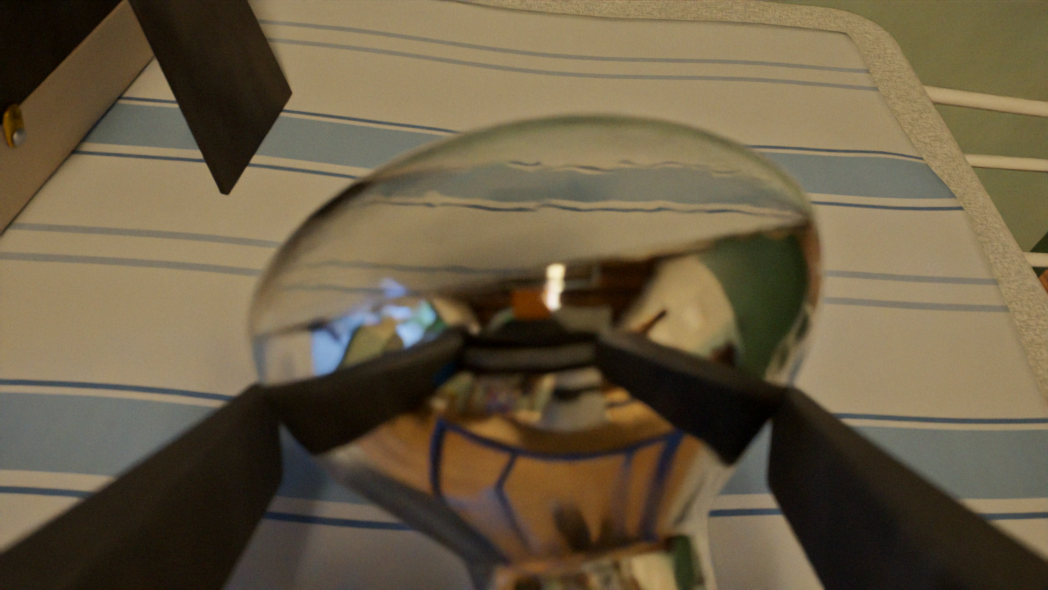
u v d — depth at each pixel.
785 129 0.320
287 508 0.195
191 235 0.245
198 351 0.220
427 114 0.296
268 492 0.110
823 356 0.249
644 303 0.077
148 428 0.204
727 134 0.313
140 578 0.074
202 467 0.089
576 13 0.355
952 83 0.537
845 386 0.242
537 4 0.355
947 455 0.231
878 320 0.261
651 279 0.077
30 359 0.211
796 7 0.384
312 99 0.293
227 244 0.245
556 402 0.078
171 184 0.257
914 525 0.075
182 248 0.241
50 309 0.222
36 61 0.218
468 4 0.346
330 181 0.268
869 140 0.322
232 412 0.101
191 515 0.085
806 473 0.101
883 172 0.309
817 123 0.326
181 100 0.233
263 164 0.268
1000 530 0.073
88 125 0.263
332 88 0.299
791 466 0.106
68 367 0.211
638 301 0.077
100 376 0.211
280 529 0.192
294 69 0.303
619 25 0.352
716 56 0.347
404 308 0.078
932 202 0.301
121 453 0.198
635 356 0.078
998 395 0.248
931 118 0.340
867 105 0.338
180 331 0.223
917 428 0.236
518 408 0.078
